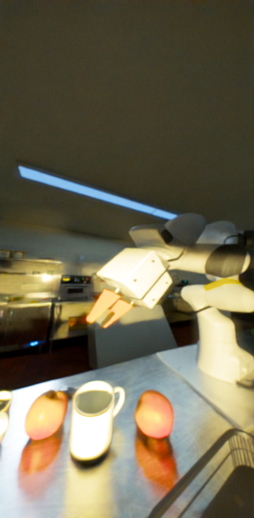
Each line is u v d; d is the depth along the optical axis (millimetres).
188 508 176
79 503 188
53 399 287
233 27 528
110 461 232
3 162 1181
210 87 692
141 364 502
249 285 1354
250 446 240
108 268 214
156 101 752
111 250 3181
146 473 219
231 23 520
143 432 278
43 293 2440
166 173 1253
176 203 1732
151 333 1829
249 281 1358
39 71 654
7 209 2006
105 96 737
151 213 1898
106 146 1014
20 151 1073
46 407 270
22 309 1750
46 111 810
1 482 205
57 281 2586
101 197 1562
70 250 2777
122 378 428
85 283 2232
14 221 2428
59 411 274
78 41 568
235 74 646
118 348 1539
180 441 264
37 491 197
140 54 597
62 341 2184
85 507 185
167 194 1557
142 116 822
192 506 188
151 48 580
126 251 234
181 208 1848
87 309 2757
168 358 530
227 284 472
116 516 178
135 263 193
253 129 875
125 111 800
